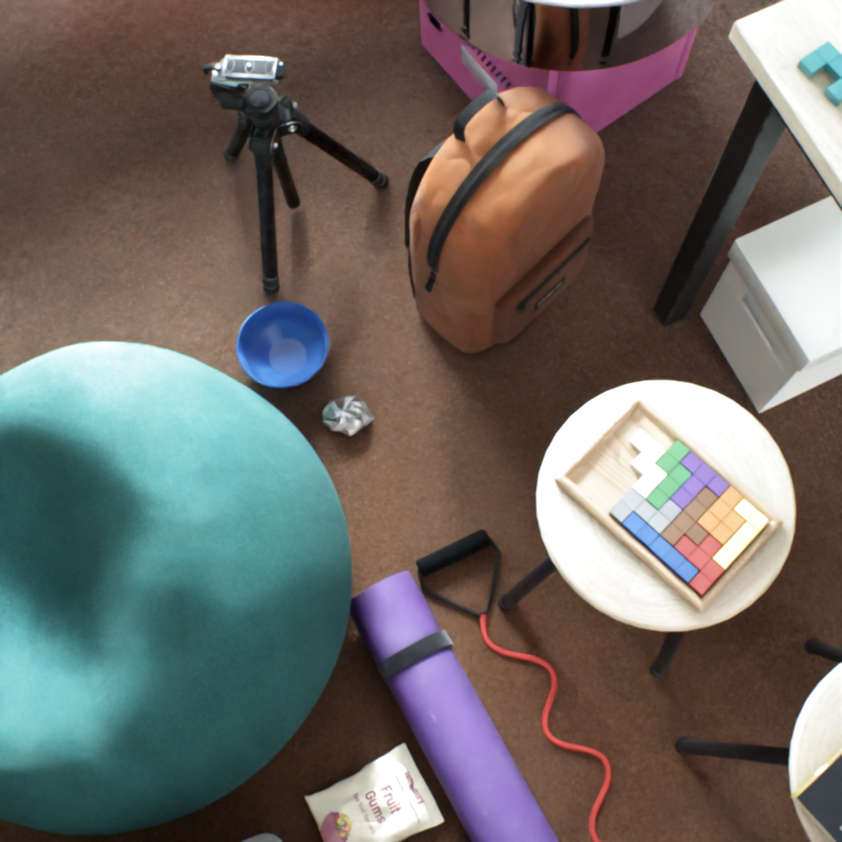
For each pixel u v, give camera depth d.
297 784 1.622
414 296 1.770
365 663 1.667
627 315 1.801
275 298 1.833
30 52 1.983
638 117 1.899
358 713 1.647
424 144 1.900
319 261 1.847
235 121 1.927
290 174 1.753
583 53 1.491
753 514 1.225
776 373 1.614
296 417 1.776
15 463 1.417
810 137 1.050
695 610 1.216
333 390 1.786
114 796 1.369
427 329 1.807
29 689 1.404
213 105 1.937
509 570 1.696
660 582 1.226
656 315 1.799
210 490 1.297
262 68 1.468
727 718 1.624
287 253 1.854
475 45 1.545
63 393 1.352
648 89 1.855
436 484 1.737
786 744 1.611
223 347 1.813
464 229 1.423
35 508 1.442
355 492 1.739
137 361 1.398
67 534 1.425
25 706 1.388
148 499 1.285
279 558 1.335
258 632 1.306
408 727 1.639
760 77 1.086
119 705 1.334
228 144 1.836
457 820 1.600
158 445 1.301
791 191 1.849
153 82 1.955
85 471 1.334
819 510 1.702
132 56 1.972
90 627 1.426
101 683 1.369
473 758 1.518
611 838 1.585
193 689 1.300
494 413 1.765
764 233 1.530
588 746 1.621
